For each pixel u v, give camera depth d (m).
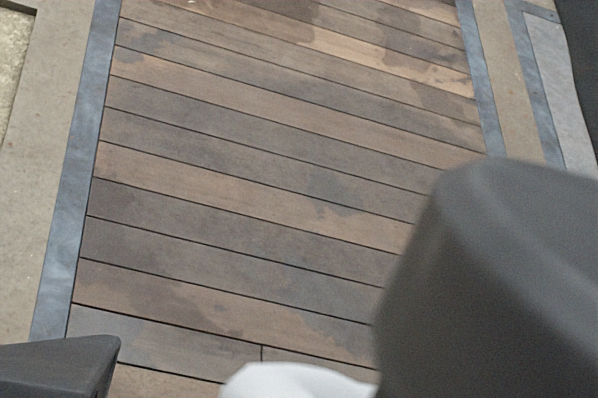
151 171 1.750
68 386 0.167
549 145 2.274
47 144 1.699
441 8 2.484
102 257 1.588
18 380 0.166
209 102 1.927
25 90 1.761
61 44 1.873
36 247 1.552
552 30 2.628
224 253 1.691
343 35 2.246
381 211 1.911
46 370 0.174
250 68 2.042
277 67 2.078
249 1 2.192
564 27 2.648
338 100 2.084
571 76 2.511
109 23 1.965
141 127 1.811
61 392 0.166
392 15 2.377
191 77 1.954
